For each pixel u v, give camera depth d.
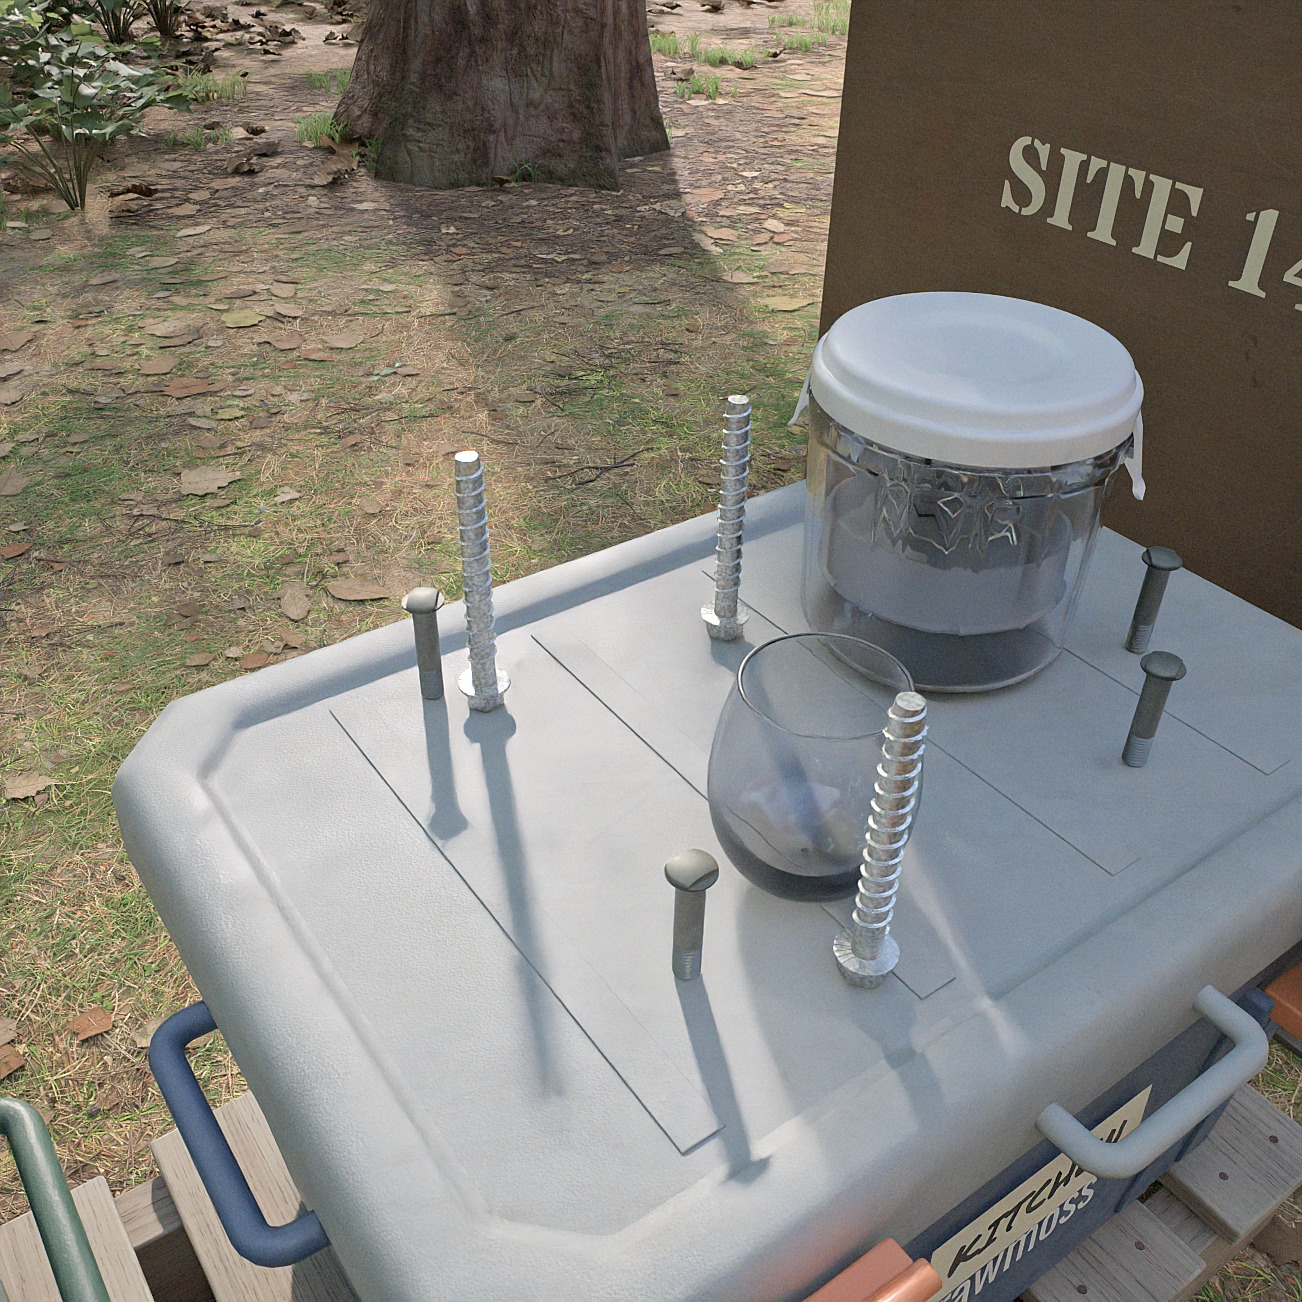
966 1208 0.512
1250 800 0.602
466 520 0.582
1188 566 0.977
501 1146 0.449
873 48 1.061
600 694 0.657
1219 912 0.536
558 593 0.724
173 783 0.587
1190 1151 0.811
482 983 0.507
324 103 3.566
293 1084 0.463
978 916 0.540
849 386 0.591
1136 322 0.943
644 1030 0.488
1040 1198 0.584
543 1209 0.430
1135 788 0.607
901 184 1.086
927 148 1.050
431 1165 0.434
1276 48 0.792
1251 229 0.846
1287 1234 0.914
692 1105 0.462
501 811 0.587
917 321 0.643
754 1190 0.429
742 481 0.645
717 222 2.763
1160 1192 0.840
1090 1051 0.492
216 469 1.816
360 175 3.003
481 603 0.609
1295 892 0.558
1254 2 0.794
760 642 0.699
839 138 1.128
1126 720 0.649
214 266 2.493
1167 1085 0.651
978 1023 0.487
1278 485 0.892
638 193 2.926
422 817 0.581
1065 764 0.621
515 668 0.675
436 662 0.639
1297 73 0.787
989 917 0.540
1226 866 0.557
